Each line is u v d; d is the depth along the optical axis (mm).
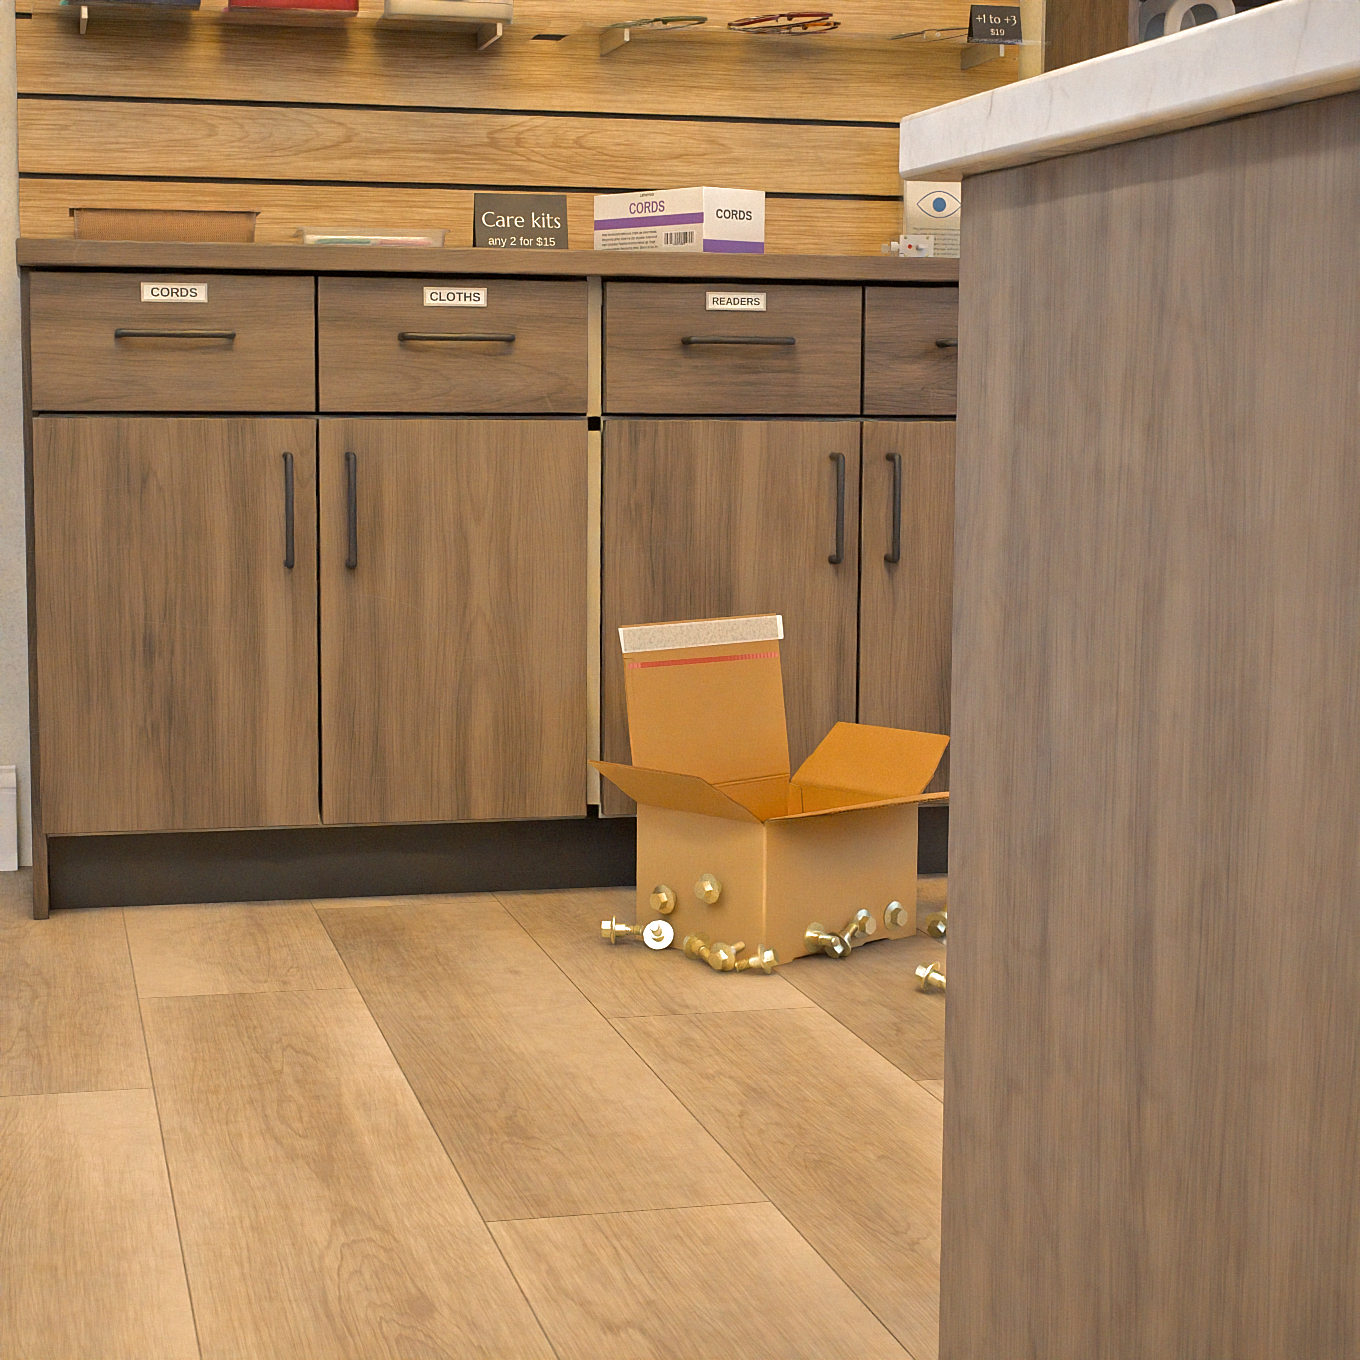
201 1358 1687
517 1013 2624
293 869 3193
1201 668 935
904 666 3277
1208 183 921
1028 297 1090
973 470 1157
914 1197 2034
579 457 3144
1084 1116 1049
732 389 3182
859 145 3557
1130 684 996
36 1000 2664
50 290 2970
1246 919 904
